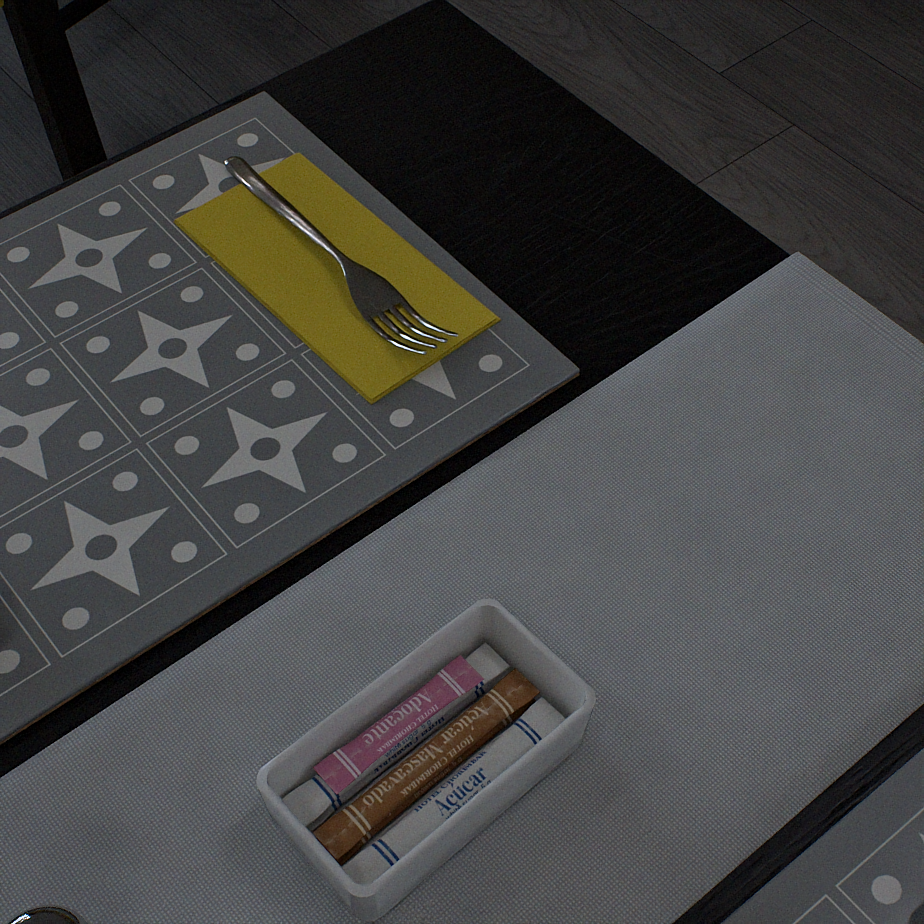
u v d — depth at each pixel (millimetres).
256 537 652
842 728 599
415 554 651
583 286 752
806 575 644
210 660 618
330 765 565
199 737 596
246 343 721
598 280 755
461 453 687
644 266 761
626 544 654
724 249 768
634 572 645
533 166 807
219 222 769
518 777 555
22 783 584
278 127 819
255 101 833
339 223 769
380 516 665
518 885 559
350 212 774
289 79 852
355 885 522
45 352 718
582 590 640
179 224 769
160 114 1984
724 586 641
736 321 735
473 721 579
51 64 1129
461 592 639
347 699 607
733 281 754
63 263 755
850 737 597
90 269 752
